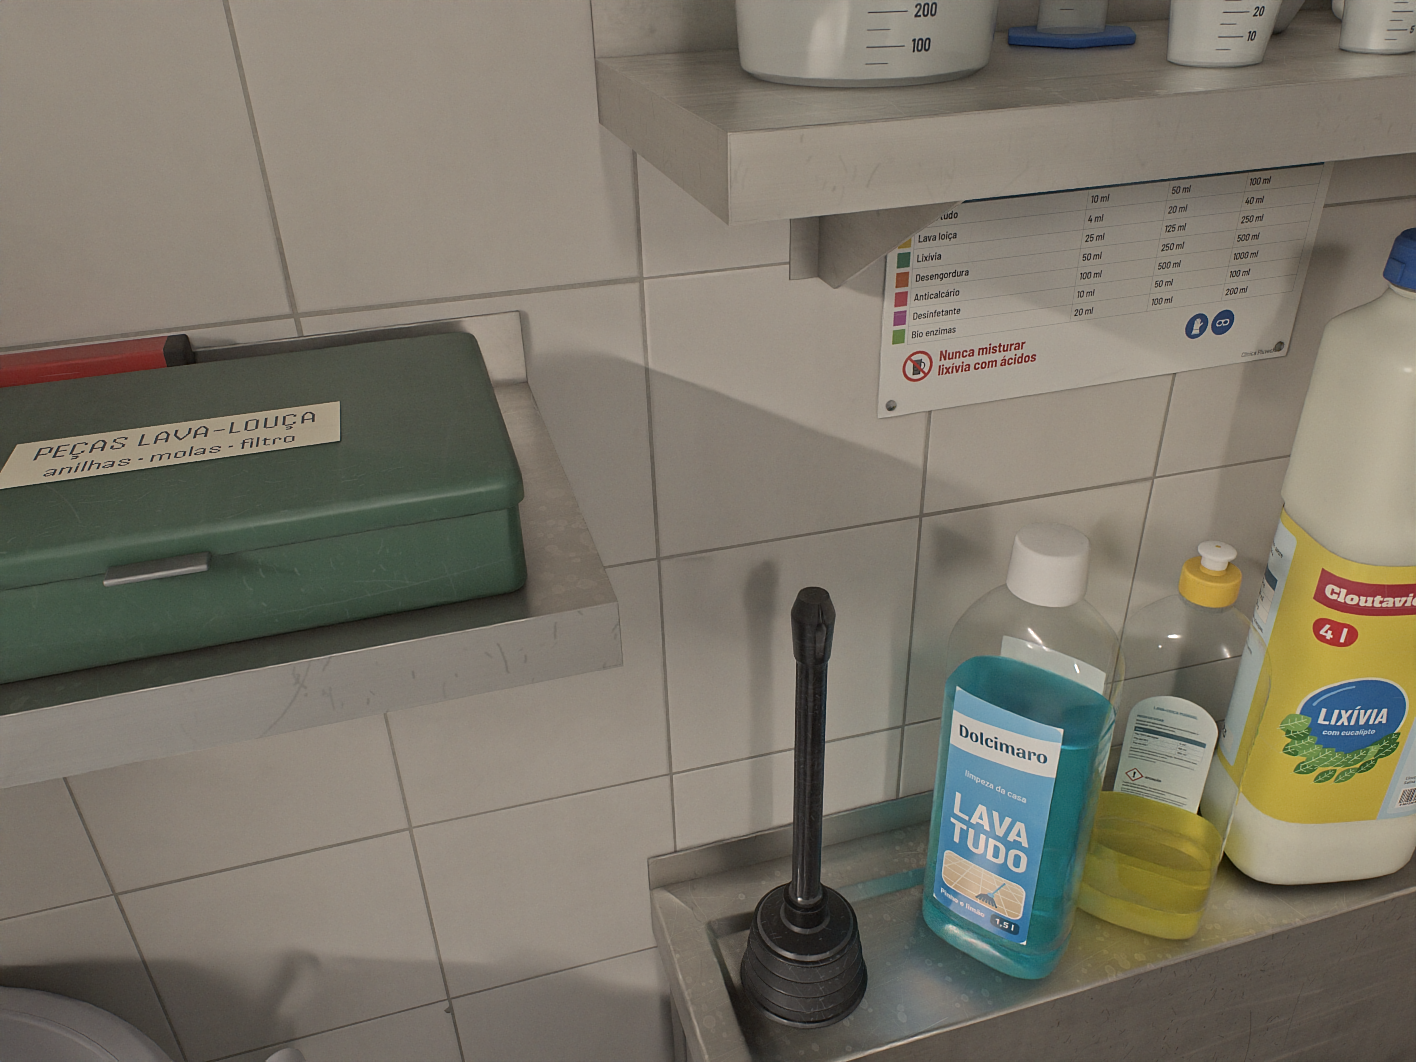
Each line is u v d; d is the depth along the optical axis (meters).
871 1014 0.723
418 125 0.520
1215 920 0.780
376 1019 0.799
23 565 0.349
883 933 0.779
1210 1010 0.799
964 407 0.688
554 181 0.551
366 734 0.677
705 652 0.722
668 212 0.574
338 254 0.538
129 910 0.691
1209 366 0.723
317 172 0.518
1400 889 0.799
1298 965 0.804
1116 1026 0.772
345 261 0.540
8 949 0.678
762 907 0.733
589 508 0.646
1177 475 0.767
